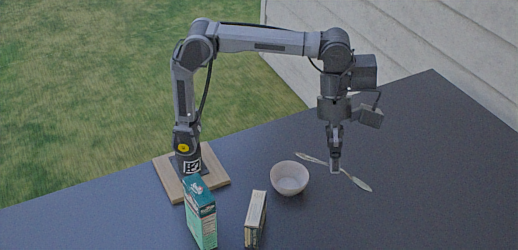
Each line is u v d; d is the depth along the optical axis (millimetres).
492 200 1169
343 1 2108
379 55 2000
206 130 2522
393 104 1455
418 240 1069
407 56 1831
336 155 959
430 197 1170
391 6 1825
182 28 3337
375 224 1100
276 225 1088
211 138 2475
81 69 2907
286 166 1192
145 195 1140
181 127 1045
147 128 2515
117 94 2729
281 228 1082
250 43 884
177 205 1121
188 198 964
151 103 2678
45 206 1101
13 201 2100
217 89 2803
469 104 1471
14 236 1032
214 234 999
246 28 901
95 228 1060
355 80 920
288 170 1196
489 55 1483
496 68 1471
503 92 1467
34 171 2245
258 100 2738
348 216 1116
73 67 2921
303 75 2648
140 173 1195
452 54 1614
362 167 1242
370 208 1137
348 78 926
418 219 1116
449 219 1118
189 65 911
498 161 1278
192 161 1128
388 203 1151
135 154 2362
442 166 1255
